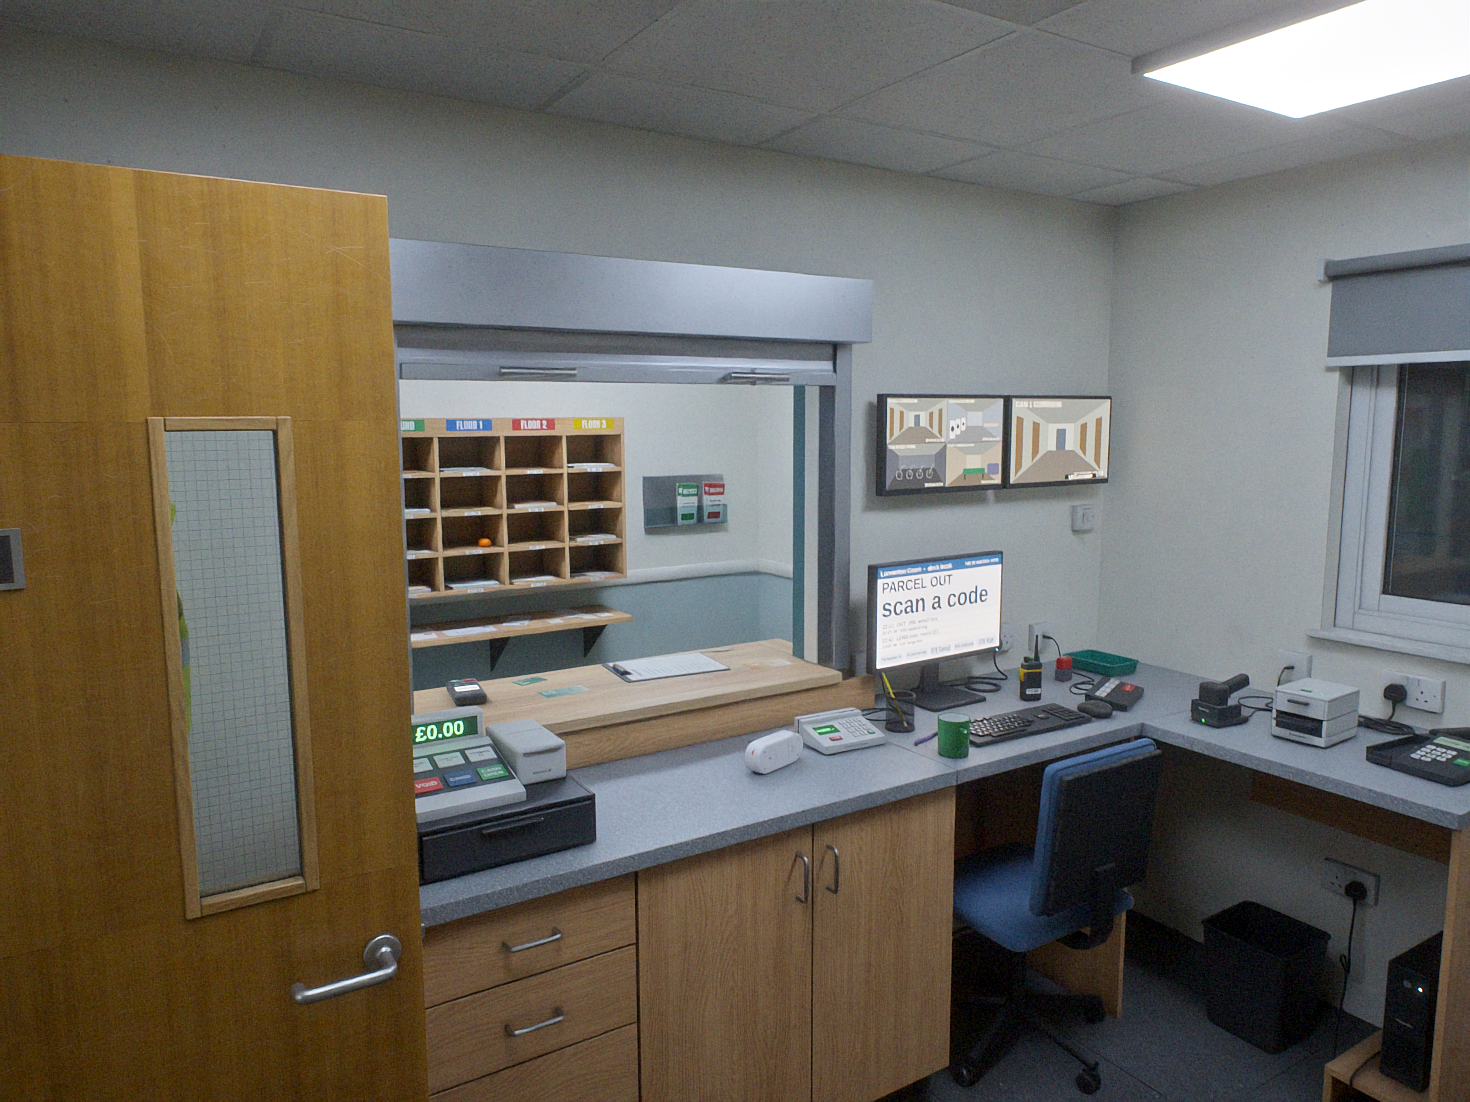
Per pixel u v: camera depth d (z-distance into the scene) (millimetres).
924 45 1929
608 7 1742
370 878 1397
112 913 1233
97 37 1860
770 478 5330
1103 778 2446
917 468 2972
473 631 4368
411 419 4128
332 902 1373
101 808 1215
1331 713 2545
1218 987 2849
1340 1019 2902
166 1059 1283
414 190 2205
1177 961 3216
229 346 1235
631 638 5121
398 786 1405
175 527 2028
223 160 2005
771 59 2000
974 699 2974
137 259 1175
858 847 2300
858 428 2935
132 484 1196
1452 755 2373
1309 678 2723
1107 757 2489
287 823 2204
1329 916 2976
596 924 1958
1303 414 2936
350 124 2122
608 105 2286
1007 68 2060
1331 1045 2783
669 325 2377
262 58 1973
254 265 1241
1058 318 3335
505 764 2040
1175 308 3259
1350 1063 2523
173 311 1200
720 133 2518
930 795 2406
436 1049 1809
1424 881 2748
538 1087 1928
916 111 2344
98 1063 1242
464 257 2105
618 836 2042
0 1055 1186
